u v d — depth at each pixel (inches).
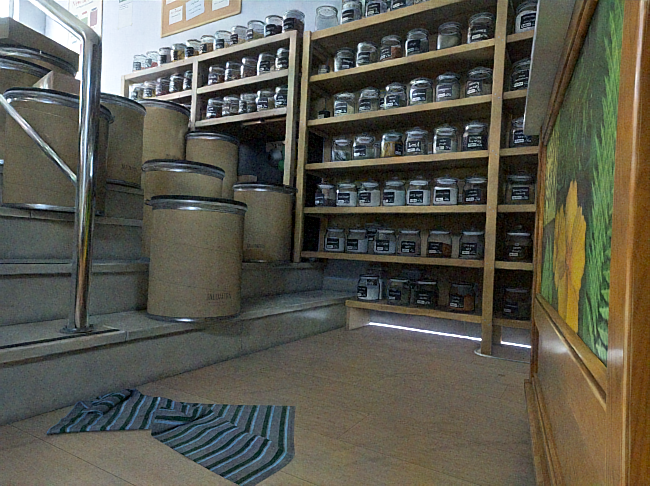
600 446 12.42
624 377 9.62
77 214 47.48
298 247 98.00
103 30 164.43
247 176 118.57
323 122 96.84
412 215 97.50
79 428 38.80
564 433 23.29
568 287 23.72
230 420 42.45
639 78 9.67
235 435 38.12
